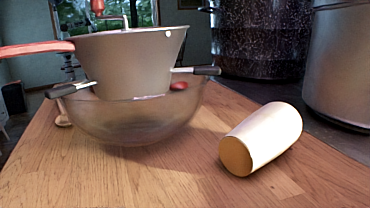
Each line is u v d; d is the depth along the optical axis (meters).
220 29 0.705
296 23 0.582
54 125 0.538
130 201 0.290
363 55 0.324
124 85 0.346
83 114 0.582
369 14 0.307
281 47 0.616
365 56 0.322
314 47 0.416
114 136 0.455
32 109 3.858
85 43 0.306
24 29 4.510
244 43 0.654
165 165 0.353
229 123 0.462
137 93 0.355
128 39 0.291
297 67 0.650
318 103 0.421
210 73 0.364
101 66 0.327
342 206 0.237
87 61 0.333
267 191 0.278
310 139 0.378
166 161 0.362
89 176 0.345
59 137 0.476
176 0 4.772
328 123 0.417
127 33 0.282
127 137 0.446
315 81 0.421
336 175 0.285
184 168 0.341
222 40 0.713
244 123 0.306
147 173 0.339
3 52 0.262
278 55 0.628
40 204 0.297
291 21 0.579
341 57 0.353
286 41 0.606
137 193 0.303
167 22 4.972
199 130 0.445
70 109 0.629
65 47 0.308
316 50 0.408
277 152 0.297
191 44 5.289
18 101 3.675
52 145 0.447
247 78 0.744
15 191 0.326
